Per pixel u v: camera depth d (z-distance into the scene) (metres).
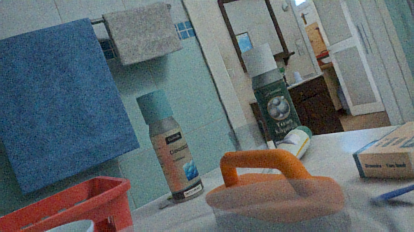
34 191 0.909
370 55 1.805
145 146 1.064
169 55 1.145
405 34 1.765
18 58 0.862
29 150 0.847
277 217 0.237
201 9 1.213
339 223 0.252
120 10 1.092
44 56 0.894
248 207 0.267
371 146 0.333
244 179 0.344
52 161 0.860
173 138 0.490
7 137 0.827
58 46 0.912
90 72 0.942
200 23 1.203
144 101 0.490
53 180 0.856
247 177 0.347
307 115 3.317
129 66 1.078
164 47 1.046
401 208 0.243
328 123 3.413
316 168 0.414
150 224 0.450
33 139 0.852
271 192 0.275
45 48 0.898
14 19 0.946
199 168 1.134
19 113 0.847
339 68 4.941
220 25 3.354
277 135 0.544
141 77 1.090
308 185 0.239
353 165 0.375
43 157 0.855
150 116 0.491
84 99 0.919
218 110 1.198
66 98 0.905
